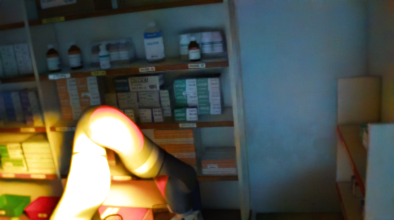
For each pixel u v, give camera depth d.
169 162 1.341
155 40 1.495
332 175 1.691
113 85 1.746
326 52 1.542
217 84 1.539
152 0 1.413
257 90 1.649
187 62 1.459
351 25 1.490
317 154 1.677
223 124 1.478
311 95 1.607
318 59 1.557
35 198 2.050
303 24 1.529
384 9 1.212
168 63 1.487
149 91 1.602
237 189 1.772
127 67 1.504
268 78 1.624
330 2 1.482
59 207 1.135
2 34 1.792
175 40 1.626
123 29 1.658
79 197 1.113
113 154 1.740
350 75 1.548
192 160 1.591
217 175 1.553
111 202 1.944
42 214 1.837
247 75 1.639
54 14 1.512
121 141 1.153
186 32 1.606
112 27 1.666
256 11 1.553
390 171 0.867
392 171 0.866
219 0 1.345
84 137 1.187
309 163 1.696
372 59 1.432
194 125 1.504
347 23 1.491
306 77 1.589
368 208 0.905
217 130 1.706
